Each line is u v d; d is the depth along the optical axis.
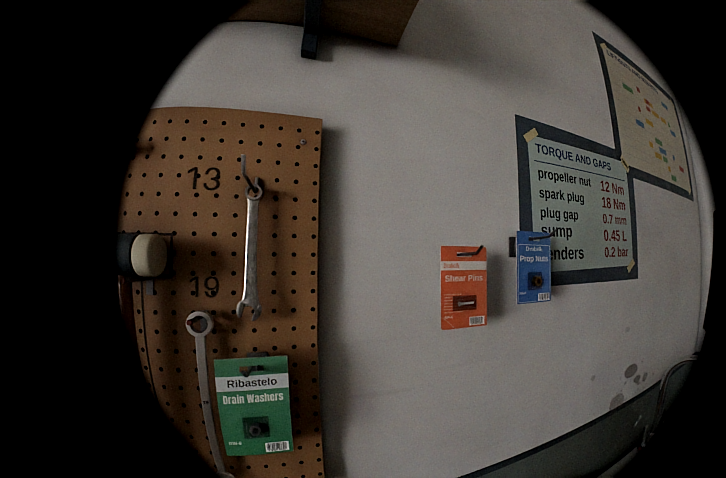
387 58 0.437
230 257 0.323
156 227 0.289
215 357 0.310
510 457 0.507
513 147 0.533
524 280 0.461
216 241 0.317
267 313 0.337
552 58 0.602
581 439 0.594
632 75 0.772
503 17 0.548
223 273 0.319
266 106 0.363
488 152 0.509
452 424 0.458
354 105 0.413
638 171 0.726
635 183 0.714
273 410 0.298
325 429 0.378
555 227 0.569
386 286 0.423
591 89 0.657
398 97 0.442
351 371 0.397
